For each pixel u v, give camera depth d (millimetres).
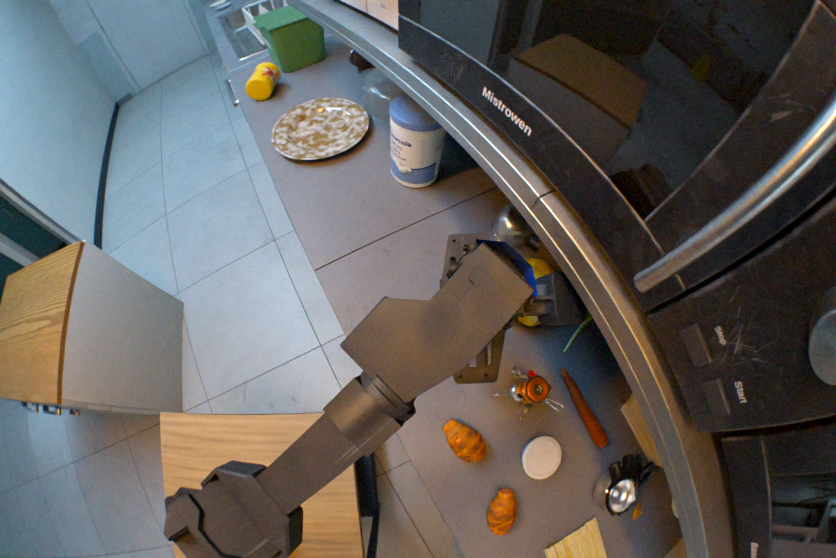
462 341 179
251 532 213
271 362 1442
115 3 1484
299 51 781
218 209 1786
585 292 222
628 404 435
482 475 441
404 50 287
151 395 1156
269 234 1689
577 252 214
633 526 360
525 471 416
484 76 212
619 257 179
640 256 159
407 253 583
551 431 454
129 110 2485
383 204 625
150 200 1887
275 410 1362
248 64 901
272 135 697
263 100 793
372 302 554
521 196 250
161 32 2137
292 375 1416
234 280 1605
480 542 398
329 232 609
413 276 567
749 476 91
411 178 603
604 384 471
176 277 1639
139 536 1107
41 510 1076
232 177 1873
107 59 1982
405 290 558
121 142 2250
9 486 1100
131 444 1305
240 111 2146
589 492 405
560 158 191
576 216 221
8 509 1009
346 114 717
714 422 118
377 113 731
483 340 176
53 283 785
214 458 565
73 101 1602
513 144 250
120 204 1919
